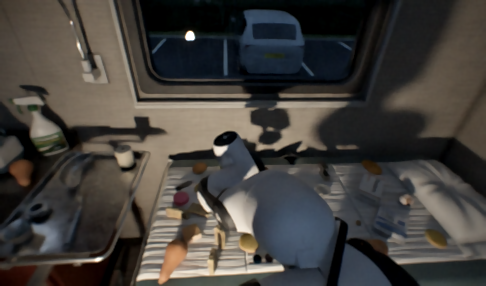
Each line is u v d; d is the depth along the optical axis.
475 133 1.213
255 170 0.585
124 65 0.983
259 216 0.297
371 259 0.258
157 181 1.347
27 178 0.906
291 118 1.184
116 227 1.539
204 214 0.899
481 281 0.756
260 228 0.290
